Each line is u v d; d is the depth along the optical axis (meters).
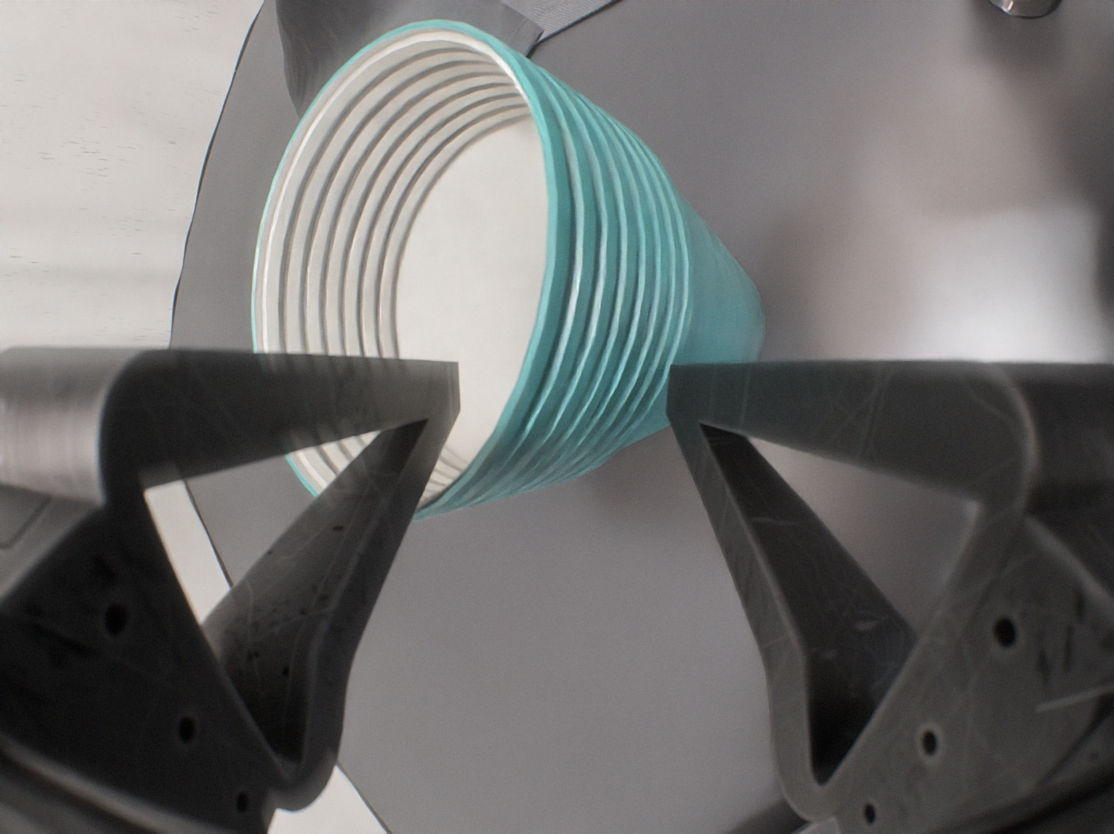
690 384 0.089
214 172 0.570
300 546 0.063
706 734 0.223
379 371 0.066
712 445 0.081
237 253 0.508
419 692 0.351
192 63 0.503
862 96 0.169
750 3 0.189
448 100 0.114
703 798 0.223
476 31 0.072
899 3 0.152
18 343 0.504
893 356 0.173
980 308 0.153
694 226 0.115
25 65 0.343
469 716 0.321
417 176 0.139
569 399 0.080
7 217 0.423
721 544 0.076
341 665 0.057
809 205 0.187
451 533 0.316
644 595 0.240
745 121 0.199
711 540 0.220
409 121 0.117
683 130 0.216
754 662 0.209
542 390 0.075
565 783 0.275
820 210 0.185
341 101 0.103
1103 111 0.112
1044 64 0.122
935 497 0.166
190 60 0.500
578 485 0.259
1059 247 0.132
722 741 0.218
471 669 0.315
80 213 0.499
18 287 0.481
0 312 0.471
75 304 0.560
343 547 0.064
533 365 0.069
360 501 0.070
